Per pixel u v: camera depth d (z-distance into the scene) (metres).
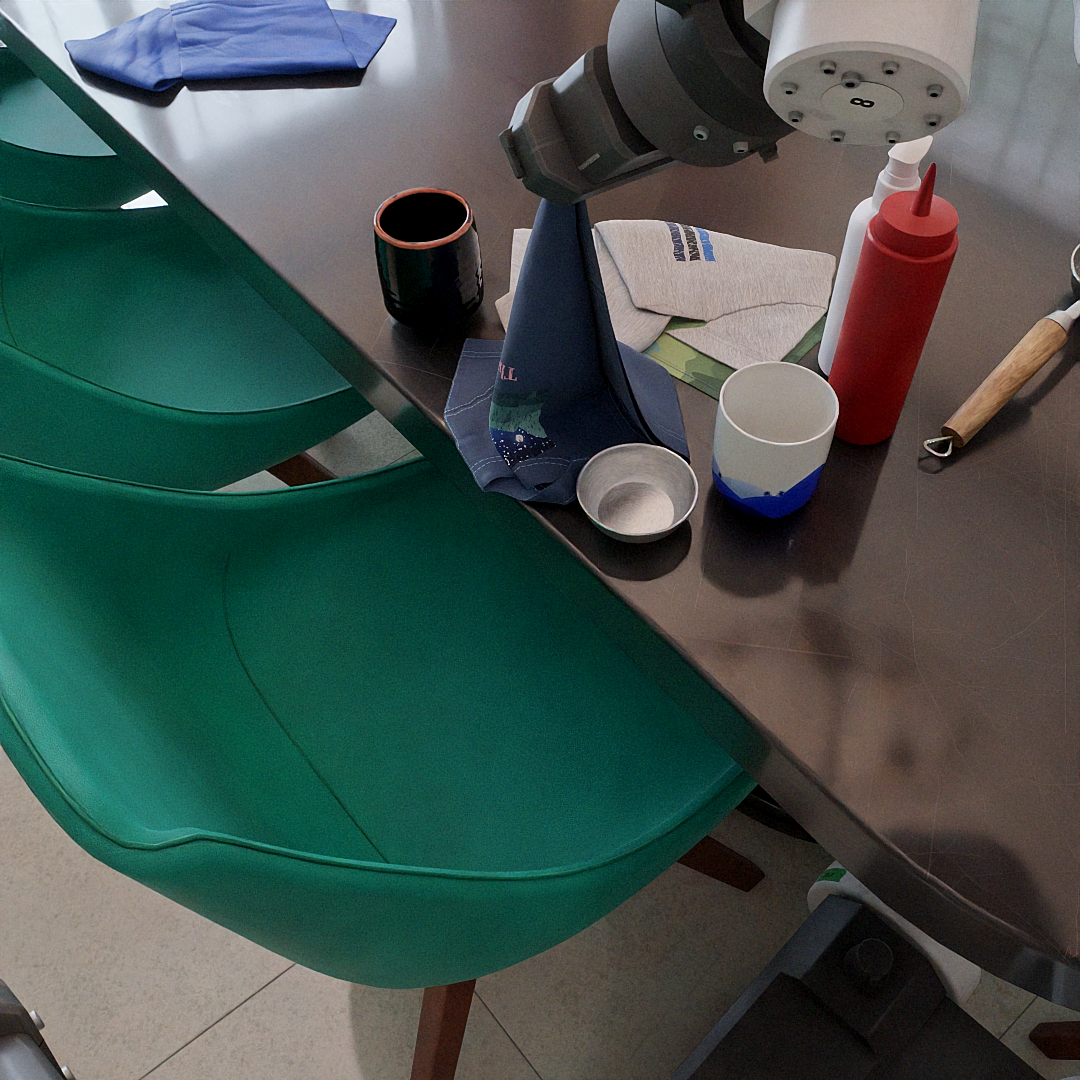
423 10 1.157
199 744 0.822
